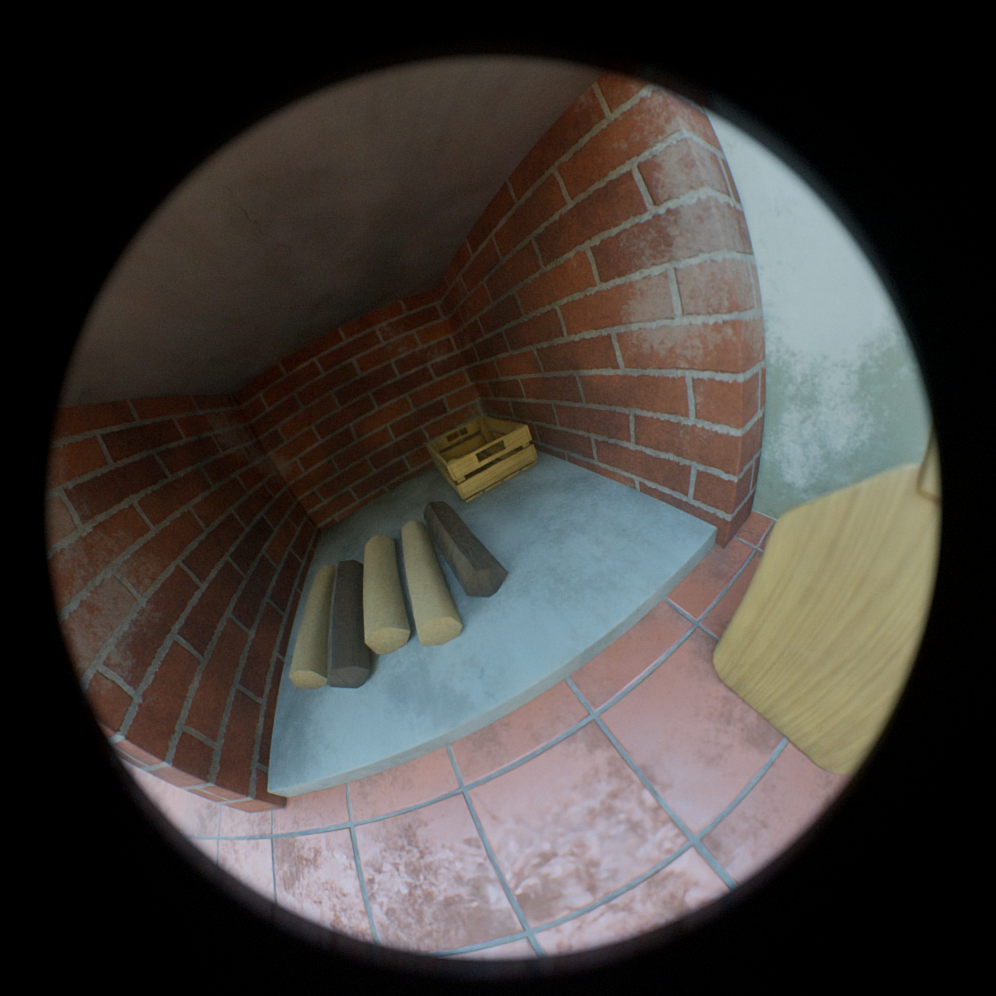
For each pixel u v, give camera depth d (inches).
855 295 3.85
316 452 37.75
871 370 4.86
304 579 30.21
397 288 28.73
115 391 7.90
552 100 4.76
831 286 4.74
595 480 25.08
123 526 8.35
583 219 10.82
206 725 8.33
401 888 5.26
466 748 11.62
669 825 5.45
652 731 9.24
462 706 12.32
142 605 8.14
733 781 5.58
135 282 3.89
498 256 19.35
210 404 22.40
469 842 7.26
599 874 4.75
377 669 15.94
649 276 10.36
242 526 22.48
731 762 6.27
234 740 9.47
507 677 13.01
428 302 35.68
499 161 9.91
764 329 9.61
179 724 6.67
